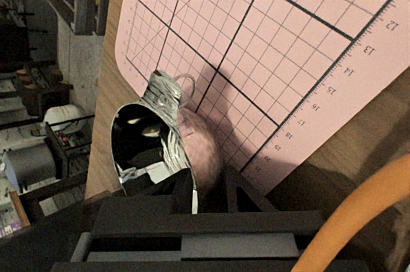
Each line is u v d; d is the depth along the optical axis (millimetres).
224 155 157
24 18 3236
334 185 115
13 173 1806
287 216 87
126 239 98
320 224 83
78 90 2578
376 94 92
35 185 2326
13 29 2534
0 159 2385
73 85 2650
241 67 131
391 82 90
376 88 92
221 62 140
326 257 62
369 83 93
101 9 783
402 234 100
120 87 235
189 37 152
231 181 133
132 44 198
